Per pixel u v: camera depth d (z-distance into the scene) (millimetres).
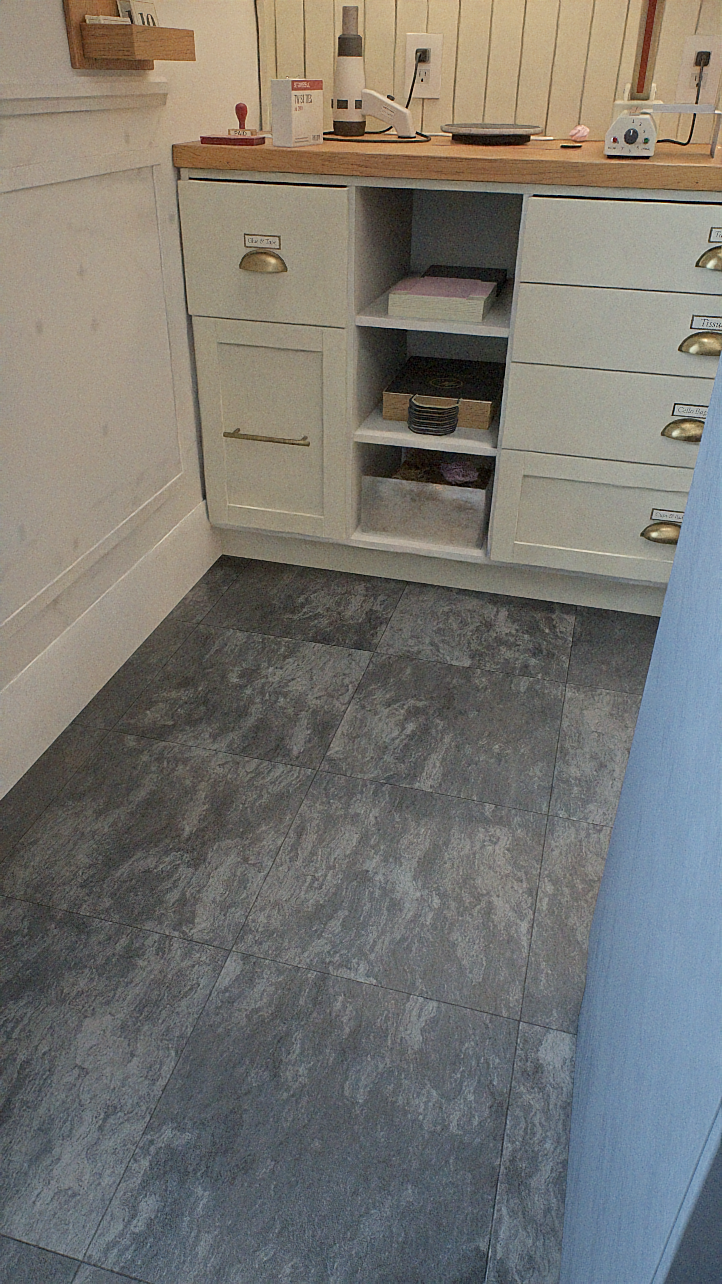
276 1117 1081
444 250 2269
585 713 1772
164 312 1859
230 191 1794
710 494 711
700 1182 402
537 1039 1173
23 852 1435
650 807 769
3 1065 1132
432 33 2037
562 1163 1042
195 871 1407
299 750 1660
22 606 1530
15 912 1334
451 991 1231
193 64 1821
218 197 1806
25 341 1432
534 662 1922
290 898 1364
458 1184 1020
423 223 2250
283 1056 1147
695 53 1931
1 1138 1056
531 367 1814
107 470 1735
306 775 1602
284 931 1312
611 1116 713
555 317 1754
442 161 1668
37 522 1538
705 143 2014
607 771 1625
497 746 1680
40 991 1222
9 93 1288
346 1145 1054
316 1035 1172
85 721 1724
